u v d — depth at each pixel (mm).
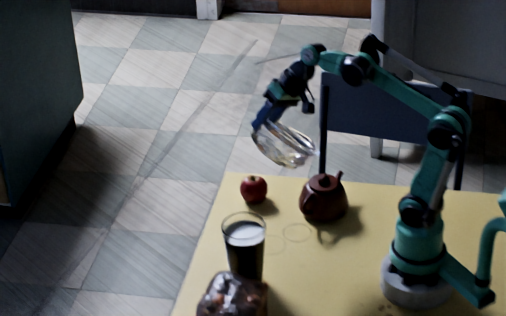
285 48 4482
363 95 2708
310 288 2101
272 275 2137
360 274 2131
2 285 3264
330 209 2250
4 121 3273
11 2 3255
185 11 4731
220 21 4708
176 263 3326
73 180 3720
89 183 3702
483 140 3853
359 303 2060
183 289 2110
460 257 2166
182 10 4731
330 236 2236
